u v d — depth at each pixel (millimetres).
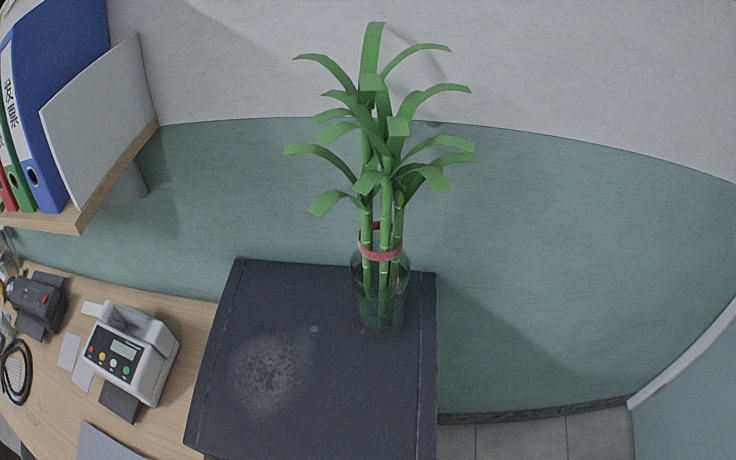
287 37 370
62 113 240
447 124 447
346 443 441
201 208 575
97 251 699
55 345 624
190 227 610
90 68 268
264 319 570
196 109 439
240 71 401
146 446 520
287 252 640
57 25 201
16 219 296
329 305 594
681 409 870
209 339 537
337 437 446
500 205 534
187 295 781
